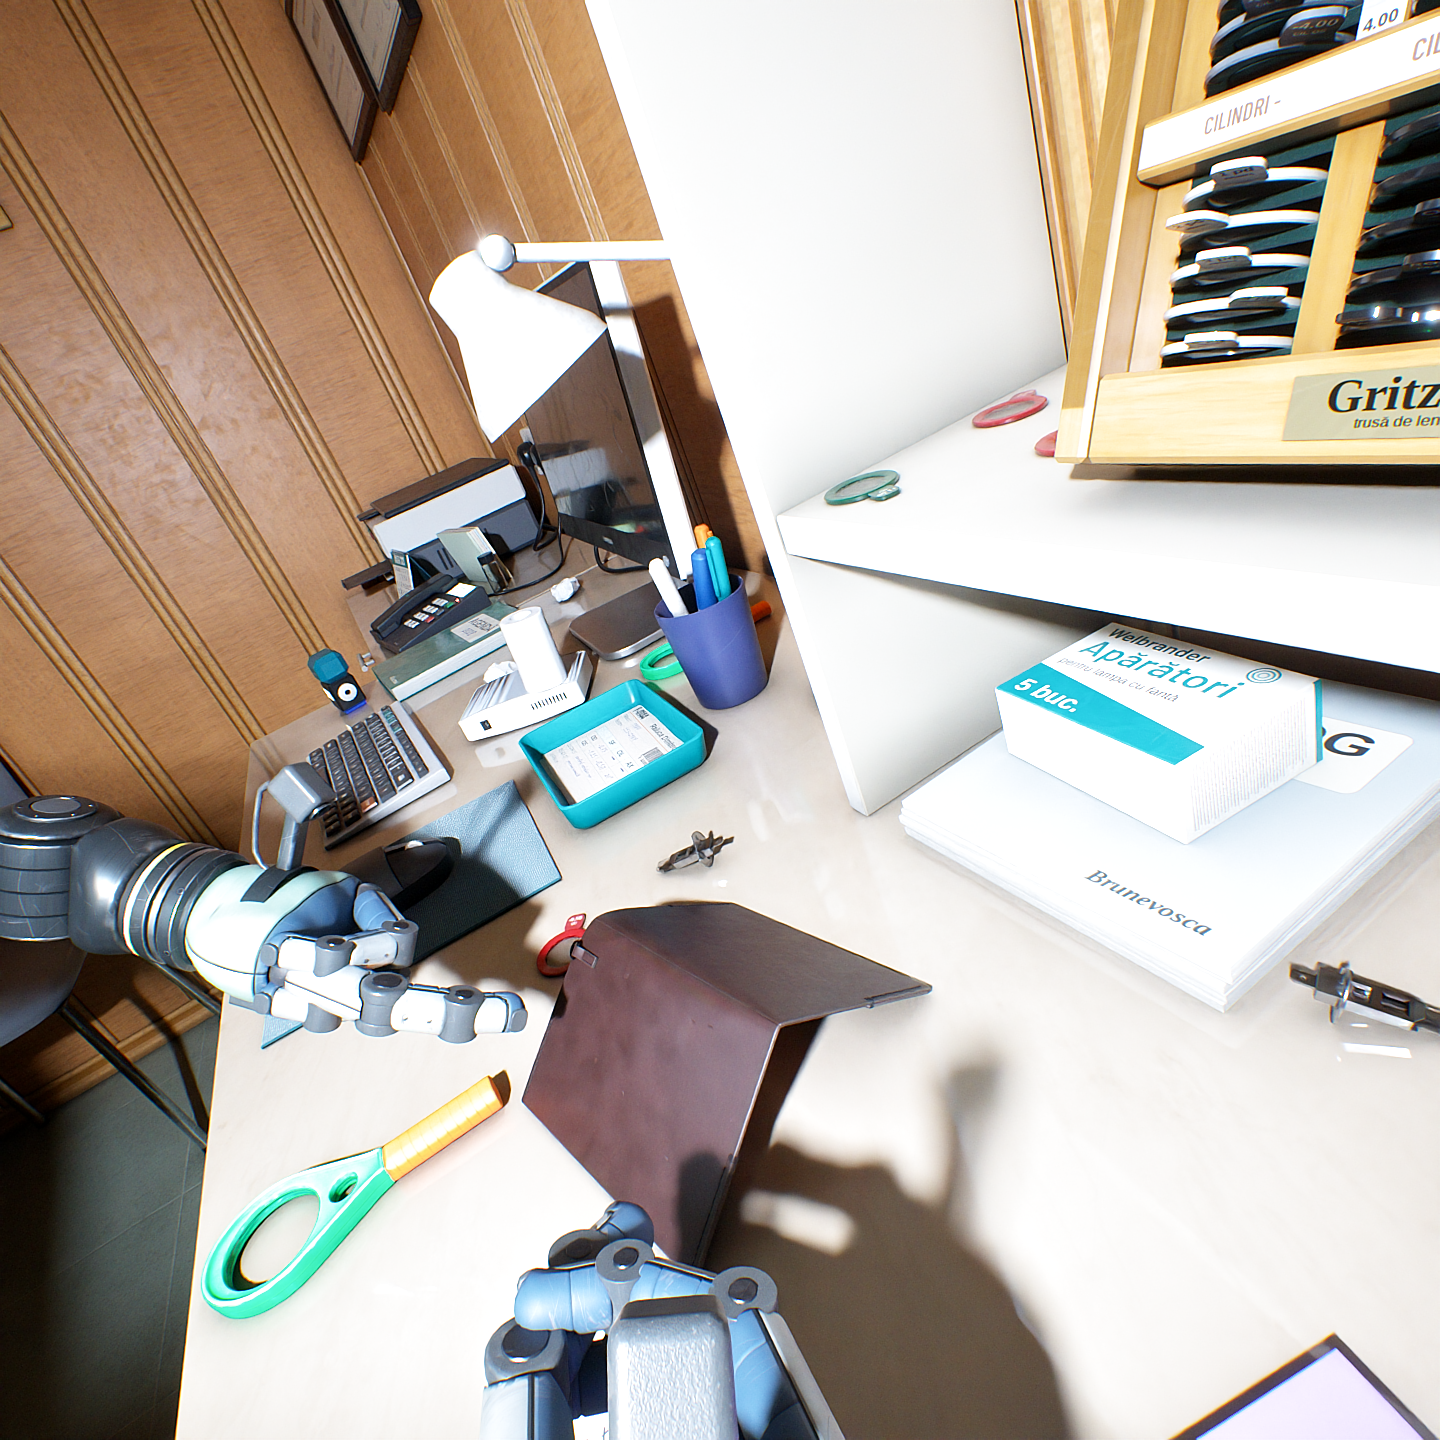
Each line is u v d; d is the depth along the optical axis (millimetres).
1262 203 239
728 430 427
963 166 426
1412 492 224
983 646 522
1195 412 247
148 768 1838
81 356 1597
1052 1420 244
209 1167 465
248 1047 549
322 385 1780
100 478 1660
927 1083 351
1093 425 280
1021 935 399
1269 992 331
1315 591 208
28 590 1660
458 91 1089
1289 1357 237
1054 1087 329
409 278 1788
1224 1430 222
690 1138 335
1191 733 373
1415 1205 256
